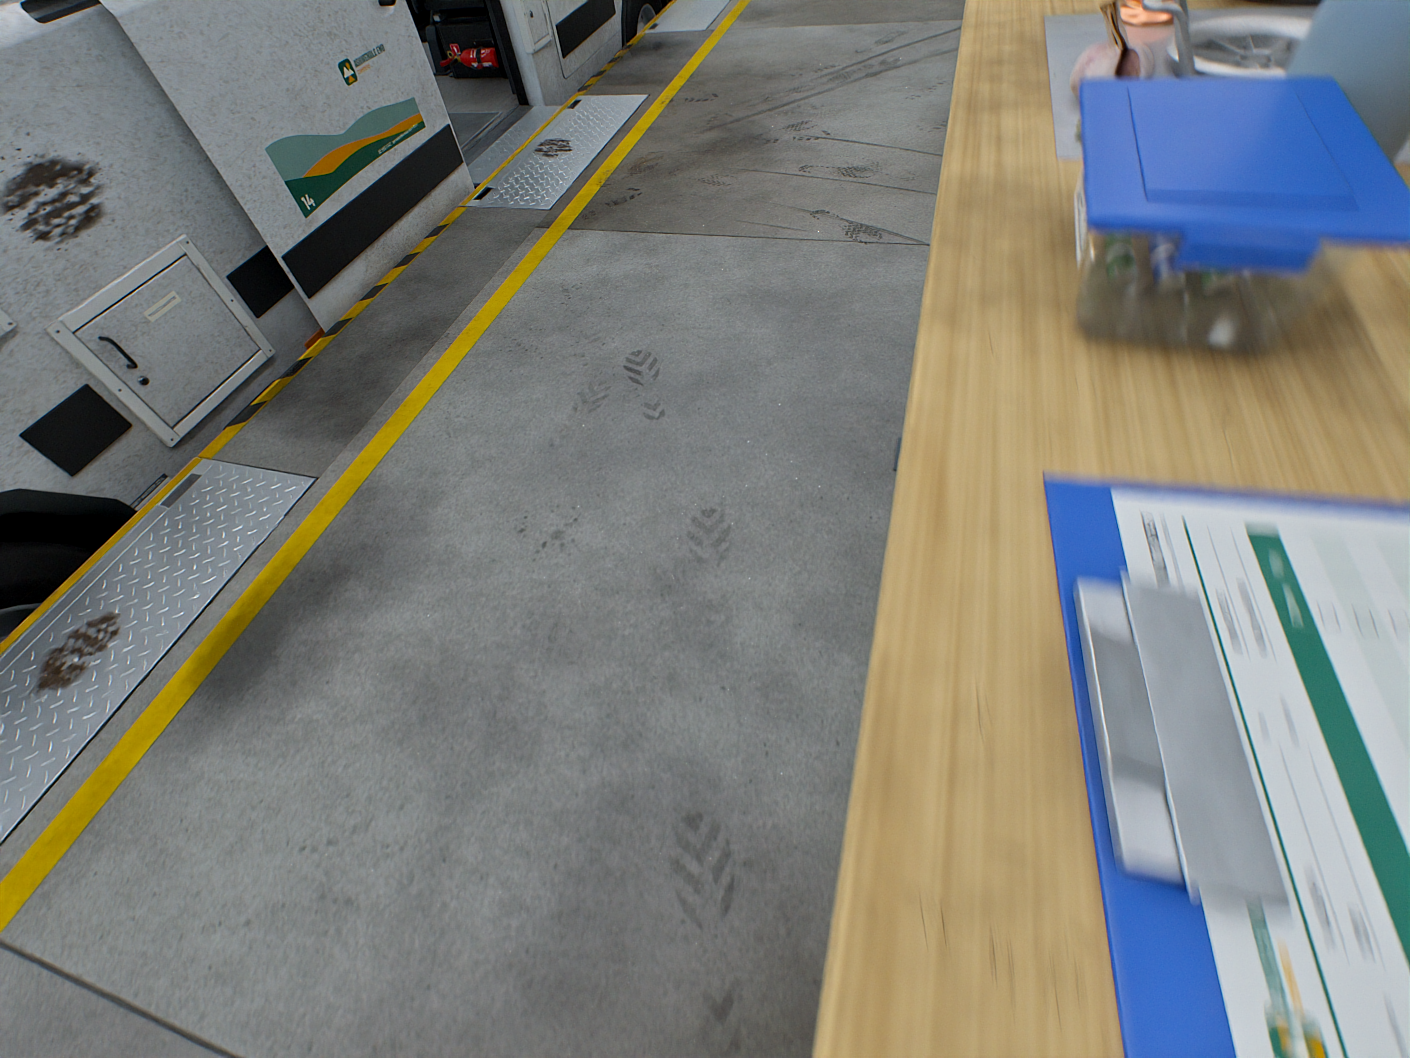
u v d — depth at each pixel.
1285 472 0.281
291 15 1.703
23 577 1.436
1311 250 0.263
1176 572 0.252
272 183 1.727
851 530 1.274
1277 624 0.234
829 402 1.515
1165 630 0.232
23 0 1.299
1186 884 0.182
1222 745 0.208
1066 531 0.270
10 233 1.316
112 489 1.570
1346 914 0.180
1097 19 0.658
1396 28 0.341
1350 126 0.313
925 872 0.201
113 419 1.541
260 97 1.660
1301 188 0.280
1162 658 0.225
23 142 1.313
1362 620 0.232
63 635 1.321
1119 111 0.350
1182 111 0.339
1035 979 0.181
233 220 1.739
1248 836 0.191
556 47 3.052
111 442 1.545
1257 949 0.177
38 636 1.327
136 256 1.535
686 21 3.627
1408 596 0.236
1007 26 0.677
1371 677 0.219
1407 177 0.416
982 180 0.474
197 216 1.650
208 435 1.773
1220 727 0.211
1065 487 0.285
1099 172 0.311
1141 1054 0.167
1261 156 0.301
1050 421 0.315
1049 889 0.194
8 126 1.288
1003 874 0.198
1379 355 0.319
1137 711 0.210
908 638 0.251
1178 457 0.293
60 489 1.469
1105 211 0.288
